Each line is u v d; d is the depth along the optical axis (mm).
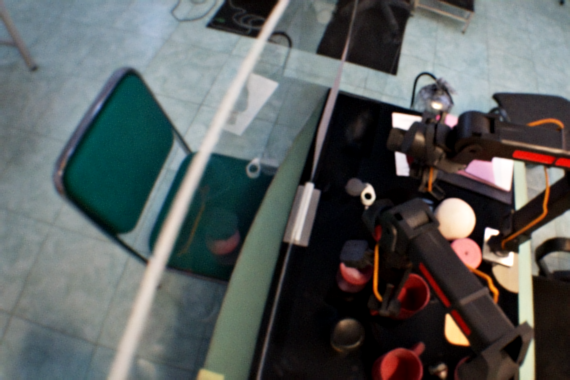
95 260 1295
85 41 1757
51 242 1257
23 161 1354
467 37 2735
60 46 1690
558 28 3269
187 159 1168
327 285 827
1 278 1114
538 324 1271
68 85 1603
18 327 1065
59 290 1189
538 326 1267
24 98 1485
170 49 1905
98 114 789
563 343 1265
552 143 620
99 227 820
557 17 3381
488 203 1072
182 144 1185
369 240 911
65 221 1317
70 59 1674
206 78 1883
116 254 1337
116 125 830
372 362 772
